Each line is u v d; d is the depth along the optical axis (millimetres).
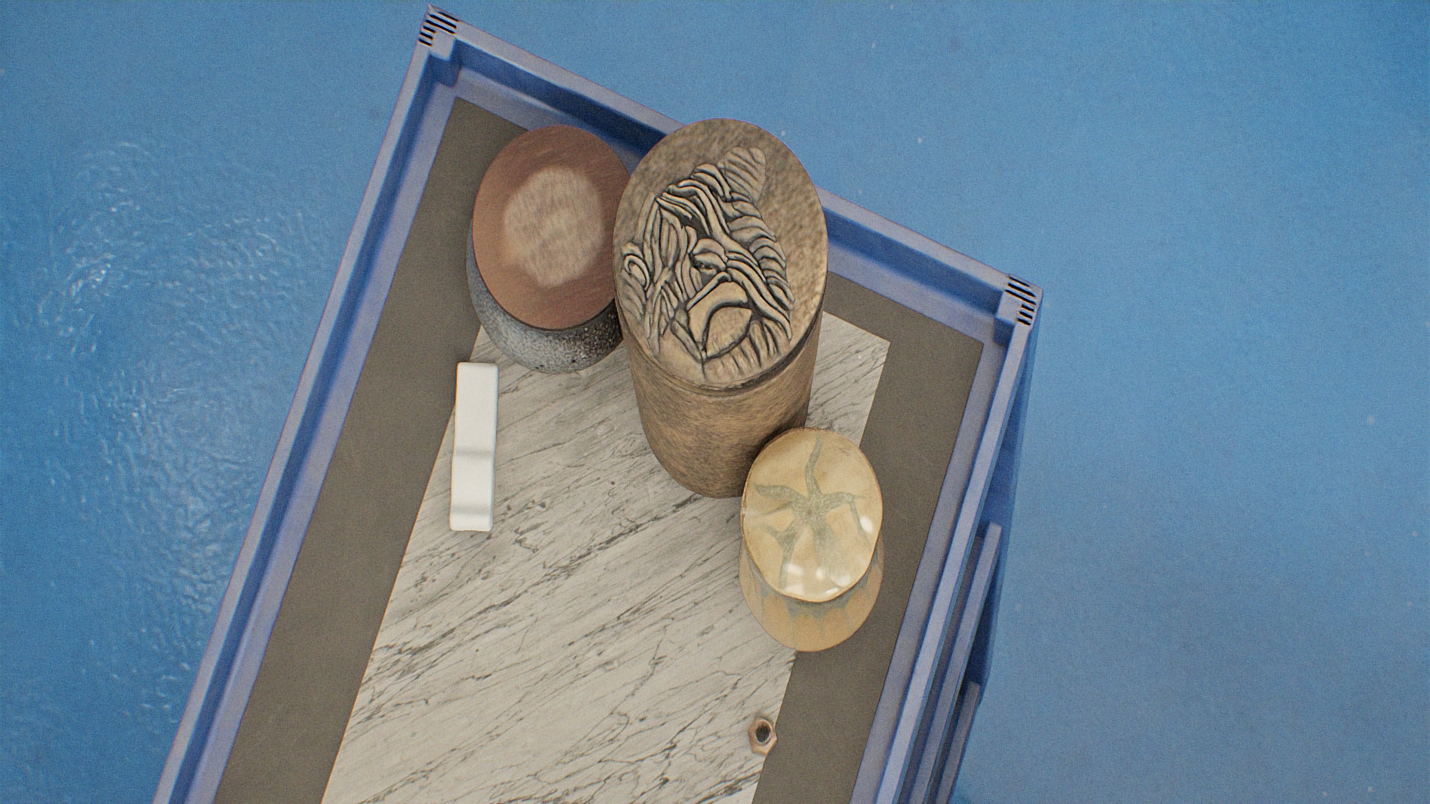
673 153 2523
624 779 2622
